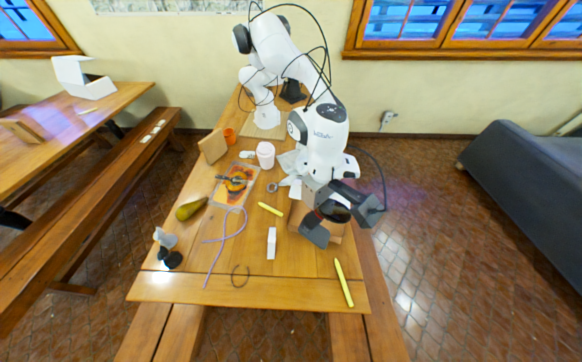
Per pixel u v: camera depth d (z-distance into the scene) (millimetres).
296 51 499
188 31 1452
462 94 1710
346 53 1429
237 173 855
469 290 1080
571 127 1803
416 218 1407
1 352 920
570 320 982
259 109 1050
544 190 1146
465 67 1540
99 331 972
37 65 1714
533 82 1600
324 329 968
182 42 1511
